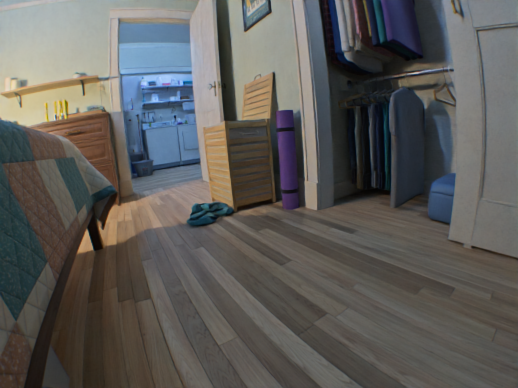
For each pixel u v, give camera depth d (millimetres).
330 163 1450
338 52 1312
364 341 480
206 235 1210
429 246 856
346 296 655
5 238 210
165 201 2017
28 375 158
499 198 660
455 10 577
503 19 468
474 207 745
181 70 4532
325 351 471
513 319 388
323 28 1393
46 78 1720
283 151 1439
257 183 1616
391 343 456
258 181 1618
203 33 2061
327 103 1365
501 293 492
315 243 1024
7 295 169
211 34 1871
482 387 269
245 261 923
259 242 1085
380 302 603
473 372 310
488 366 306
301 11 1190
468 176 749
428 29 1207
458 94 711
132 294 716
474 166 722
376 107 1340
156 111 5318
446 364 355
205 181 2849
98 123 1788
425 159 1496
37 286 252
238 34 1832
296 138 1521
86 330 522
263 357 472
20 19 1356
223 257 966
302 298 672
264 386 395
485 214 709
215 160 1681
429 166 1481
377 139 1342
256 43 1651
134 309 639
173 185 2788
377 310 574
